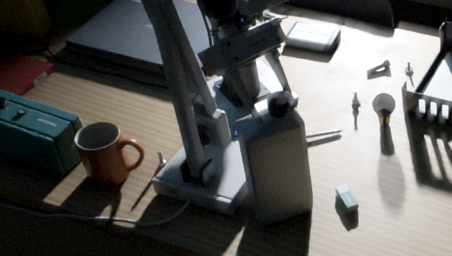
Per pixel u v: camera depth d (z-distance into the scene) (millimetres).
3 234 1641
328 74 1774
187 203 1470
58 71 1789
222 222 1460
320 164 1568
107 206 1491
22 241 1630
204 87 1388
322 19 1929
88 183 1535
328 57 1819
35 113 1544
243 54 1293
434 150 1594
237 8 1285
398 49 1839
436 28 3181
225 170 1507
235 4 1239
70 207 1490
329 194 1509
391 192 1512
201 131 1446
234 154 1538
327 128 1644
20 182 1538
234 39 1287
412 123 1653
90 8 1968
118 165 1506
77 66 1802
